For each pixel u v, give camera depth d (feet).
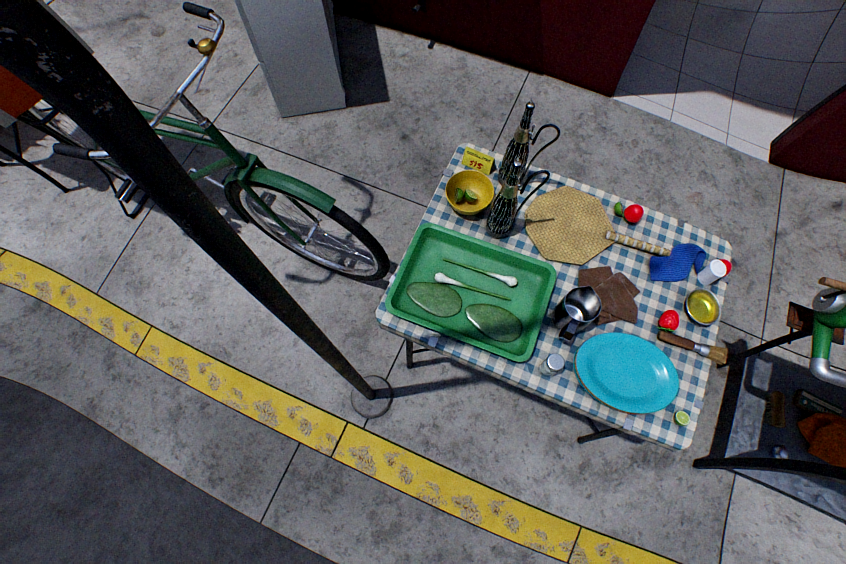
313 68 6.910
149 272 6.768
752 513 5.476
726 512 5.484
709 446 5.791
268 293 2.068
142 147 1.088
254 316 6.508
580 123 7.670
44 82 0.850
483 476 5.730
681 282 3.899
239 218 7.076
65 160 7.571
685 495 5.578
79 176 7.443
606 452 5.810
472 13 7.522
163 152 1.174
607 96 7.894
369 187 7.254
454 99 7.868
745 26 8.590
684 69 8.182
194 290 6.657
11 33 0.790
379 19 8.453
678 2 8.881
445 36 8.219
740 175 7.317
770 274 6.668
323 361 6.269
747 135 7.629
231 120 7.770
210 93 8.014
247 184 4.788
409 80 8.031
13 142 7.694
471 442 5.877
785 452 4.890
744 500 5.530
